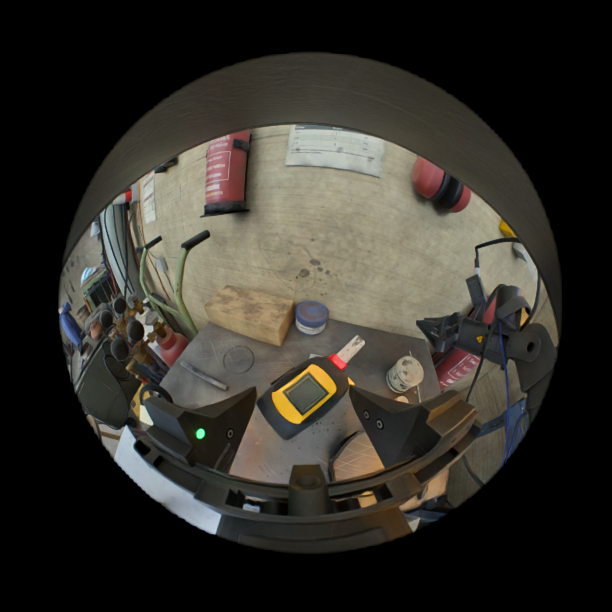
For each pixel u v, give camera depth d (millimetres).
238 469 102
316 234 310
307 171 222
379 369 301
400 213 233
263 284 433
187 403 167
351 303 404
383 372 294
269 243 347
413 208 215
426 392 240
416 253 273
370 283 353
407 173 171
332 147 175
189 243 272
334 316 447
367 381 275
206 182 173
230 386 227
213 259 416
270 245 350
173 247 420
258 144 183
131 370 154
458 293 285
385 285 345
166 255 459
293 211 286
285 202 275
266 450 145
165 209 306
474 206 137
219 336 316
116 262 266
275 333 297
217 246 381
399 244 274
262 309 330
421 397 232
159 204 289
